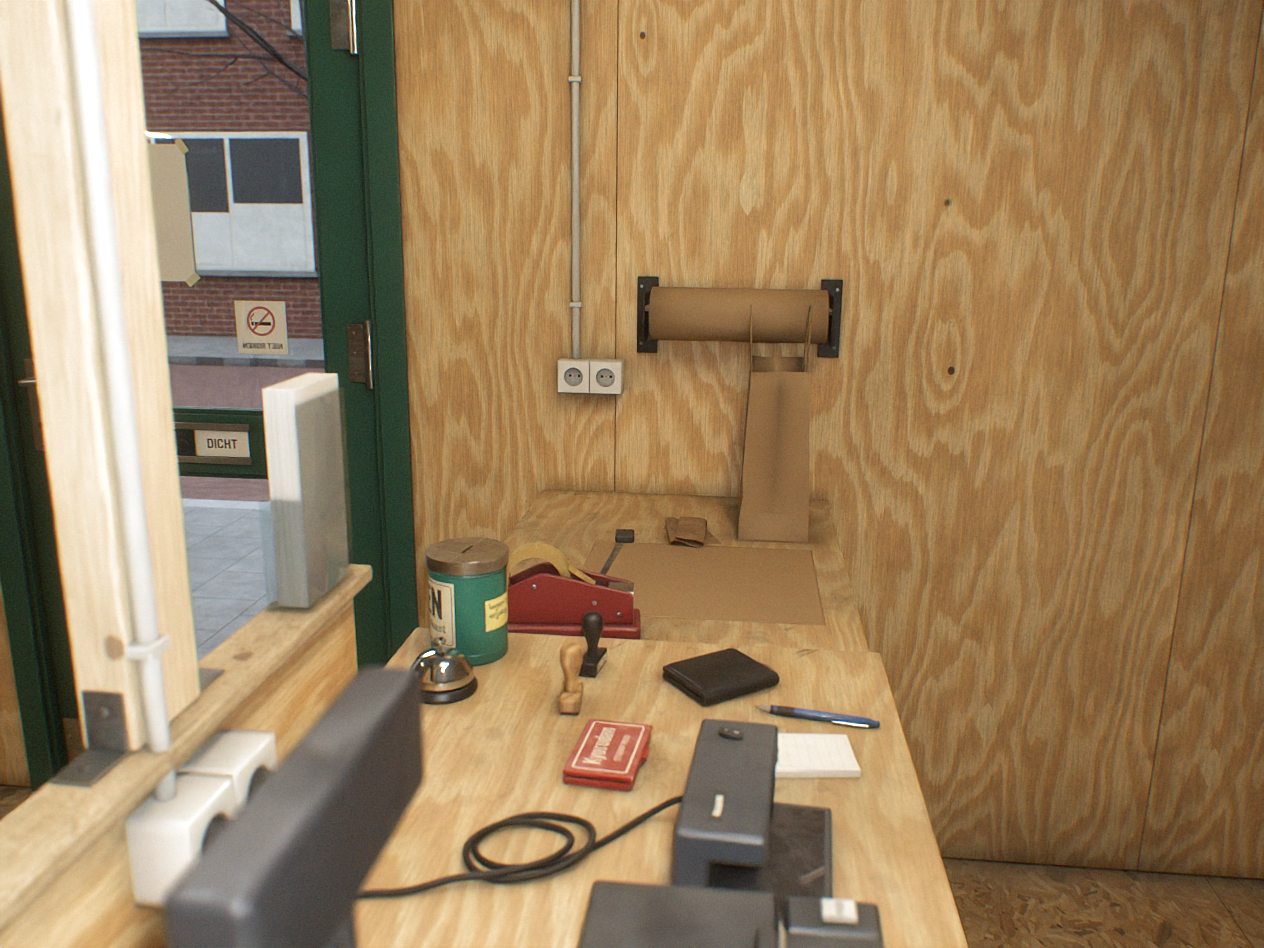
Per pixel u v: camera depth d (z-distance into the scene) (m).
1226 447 2.094
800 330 2.015
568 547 1.875
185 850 0.702
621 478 2.255
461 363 2.233
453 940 0.793
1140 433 2.107
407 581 2.358
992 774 2.322
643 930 0.638
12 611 2.496
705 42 2.023
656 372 2.190
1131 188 1.998
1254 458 2.093
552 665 1.285
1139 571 2.175
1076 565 2.187
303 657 0.989
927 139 2.019
